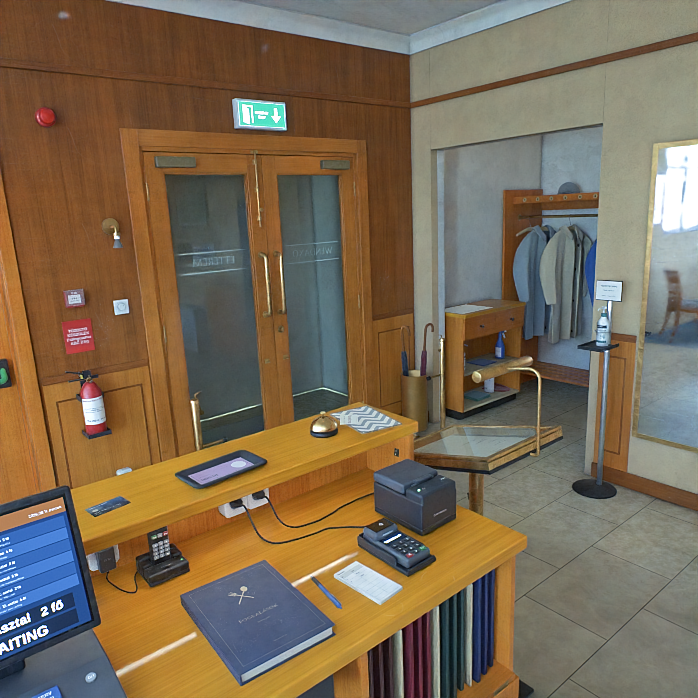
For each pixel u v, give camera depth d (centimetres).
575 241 527.2
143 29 319.1
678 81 304.7
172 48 330.3
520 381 592.0
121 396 342.1
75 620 106.8
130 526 125.6
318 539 155.1
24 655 101.6
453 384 494.8
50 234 305.8
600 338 342.1
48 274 308.1
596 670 225.3
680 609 256.5
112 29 309.4
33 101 291.8
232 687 107.4
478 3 366.1
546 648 237.7
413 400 470.2
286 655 113.3
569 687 218.0
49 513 106.7
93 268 321.8
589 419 379.7
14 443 320.4
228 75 353.5
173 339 357.7
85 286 320.6
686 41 297.0
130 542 148.4
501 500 359.0
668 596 265.2
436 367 484.2
